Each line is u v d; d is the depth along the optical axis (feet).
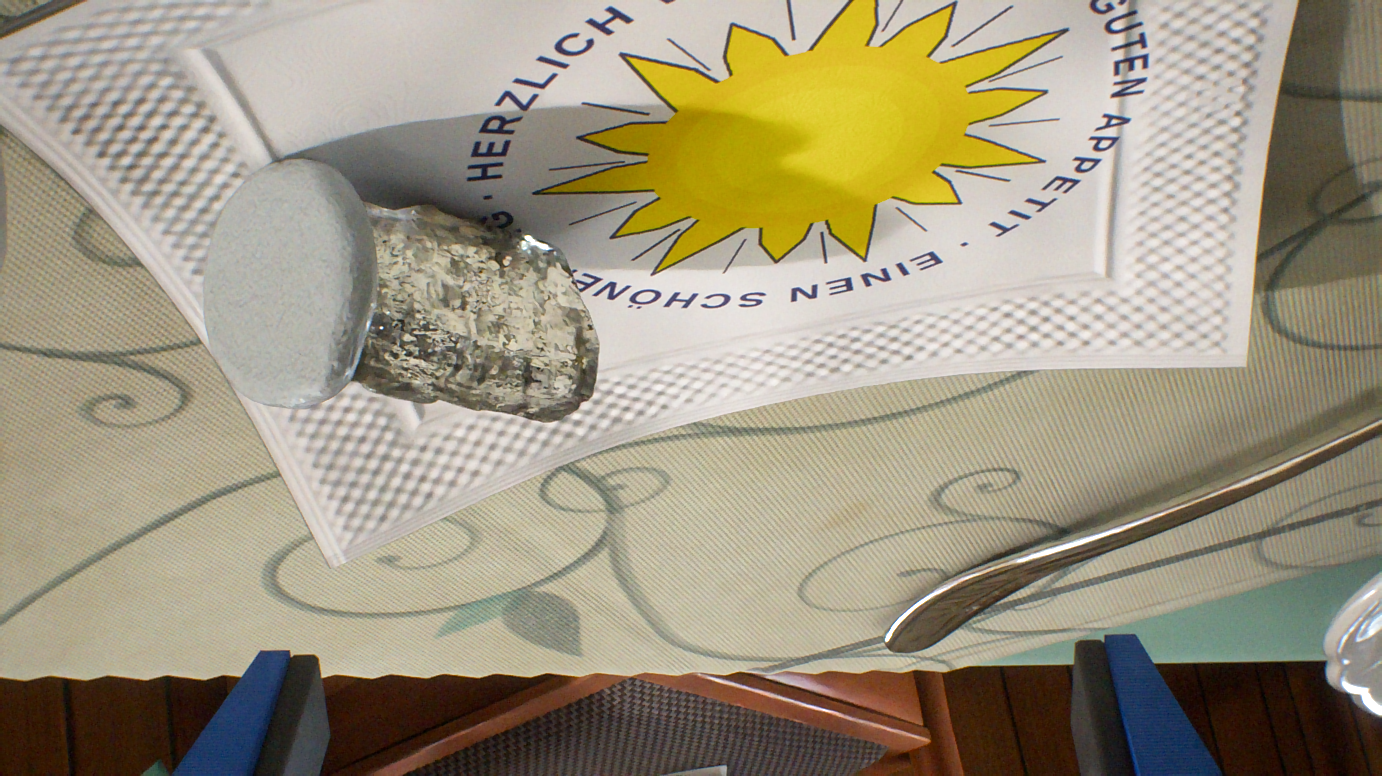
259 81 0.680
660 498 1.074
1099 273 0.896
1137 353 0.935
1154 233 0.871
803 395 0.958
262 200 0.717
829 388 0.955
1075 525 1.212
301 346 0.700
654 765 4.942
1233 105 0.793
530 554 1.113
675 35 0.700
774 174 0.791
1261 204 0.848
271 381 0.709
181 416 0.906
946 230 0.851
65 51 0.616
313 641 1.175
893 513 1.147
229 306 0.726
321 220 0.697
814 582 1.224
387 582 1.115
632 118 0.741
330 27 0.662
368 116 0.711
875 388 0.998
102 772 6.683
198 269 0.777
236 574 1.071
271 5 0.642
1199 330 0.919
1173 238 0.873
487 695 4.701
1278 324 1.009
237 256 0.724
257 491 0.987
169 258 0.764
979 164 0.808
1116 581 1.315
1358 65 0.805
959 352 0.941
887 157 0.793
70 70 0.629
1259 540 1.291
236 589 1.089
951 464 1.098
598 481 1.042
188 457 0.942
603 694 4.556
